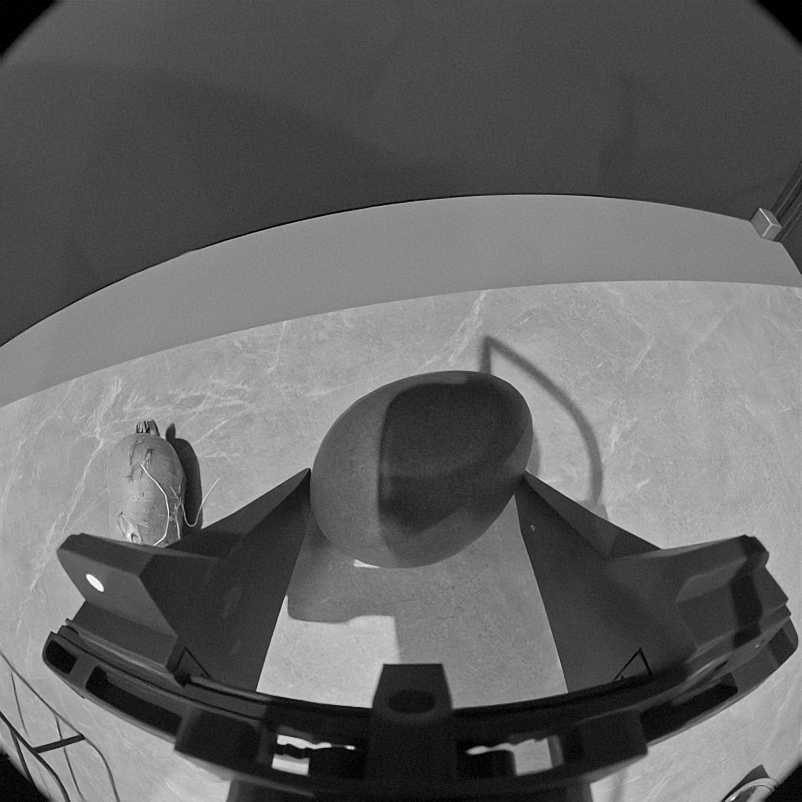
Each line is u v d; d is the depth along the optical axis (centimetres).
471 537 10.2
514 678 14.2
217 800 10.6
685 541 15.8
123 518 13.4
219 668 6.1
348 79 15.7
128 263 24.7
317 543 17.3
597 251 23.5
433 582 16.4
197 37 10.2
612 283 22.0
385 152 21.5
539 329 20.9
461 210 25.3
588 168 23.2
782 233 23.1
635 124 18.4
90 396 21.4
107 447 19.8
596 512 17.0
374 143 20.7
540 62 14.8
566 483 17.7
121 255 23.6
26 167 11.4
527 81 16.3
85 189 16.3
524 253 23.5
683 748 10.3
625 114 17.7
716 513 16.1
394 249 24.1
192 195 21.0
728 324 20.6
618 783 10.2
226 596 6.9
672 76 13.3
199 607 5.9
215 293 23.9
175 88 12.8
